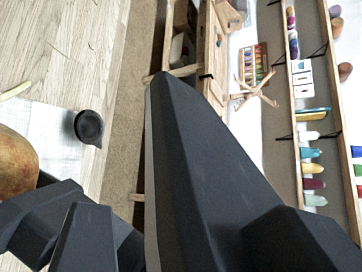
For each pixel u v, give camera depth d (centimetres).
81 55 50.9
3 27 36.5
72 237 8.2
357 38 178.7
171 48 221.4
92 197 51.1
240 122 212.2
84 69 51.4
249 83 215.8
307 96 171.8
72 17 49.2
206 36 181.3
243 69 224.7
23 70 39.0
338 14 173.0
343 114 150.6
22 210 18.9
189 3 243.3
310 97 173.9
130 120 191.7
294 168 177.3
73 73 48.5
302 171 161.2
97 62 55.3
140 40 214.0
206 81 168.9
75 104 48.5
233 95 193.6
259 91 181.9
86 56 52.2
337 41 186.1
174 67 221.8
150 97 5.3
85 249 8.2
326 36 177.1
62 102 45.6
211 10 190.8
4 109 35.9
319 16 198.4
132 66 199.4
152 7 239.6
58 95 44.9
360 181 153.6
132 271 18.7
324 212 159.5
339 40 185.5
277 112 196.3
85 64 51.8
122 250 19.7
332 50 165.3
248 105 212.6
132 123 194.0
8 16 37.3
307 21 204.4
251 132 203.9
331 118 173.1
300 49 200.8
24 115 38.6
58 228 19.6
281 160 183.9
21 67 38.7
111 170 166.6
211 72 178.1
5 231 17.9
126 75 190.6
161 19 257.1
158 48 246.0
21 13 39.3
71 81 47.9
